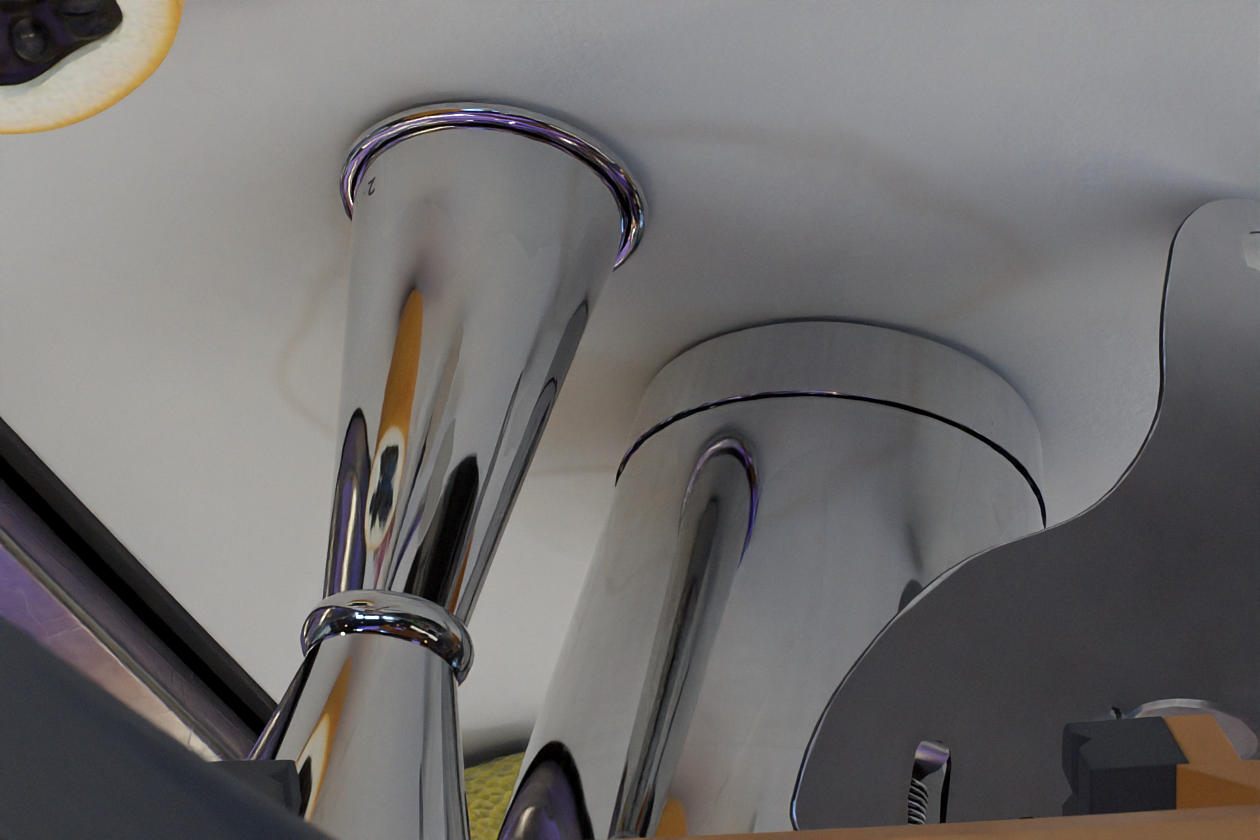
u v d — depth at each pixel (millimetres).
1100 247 383
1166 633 337
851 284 399
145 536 491
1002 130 365
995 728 322
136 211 407
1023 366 410
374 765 317
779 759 348
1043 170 371
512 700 526
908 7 347
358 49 369
